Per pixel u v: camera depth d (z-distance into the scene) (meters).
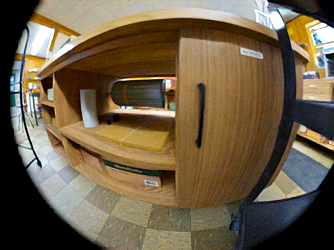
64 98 0.342
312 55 0.477
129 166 0.373
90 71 0.574
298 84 0.197
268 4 0.105
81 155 0.411
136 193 0.321
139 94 0.715
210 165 0.229
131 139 0.355
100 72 0.672
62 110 0.322
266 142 0.219
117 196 0.318
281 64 0.196
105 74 0.783
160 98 0.722
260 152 0.223
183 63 0.208
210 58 0.205
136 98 0.723
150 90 0.711
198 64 0.207
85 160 0.400
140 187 0.370
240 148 0.222
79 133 0.321
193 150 0.225
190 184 0.238
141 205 0.304
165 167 0.255
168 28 0.215
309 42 0.457
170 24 0.197
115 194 0.327
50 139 0.328
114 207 0.231
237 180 0.235
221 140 0.221
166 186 0.405
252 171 0.231
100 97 0.730
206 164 0.229
